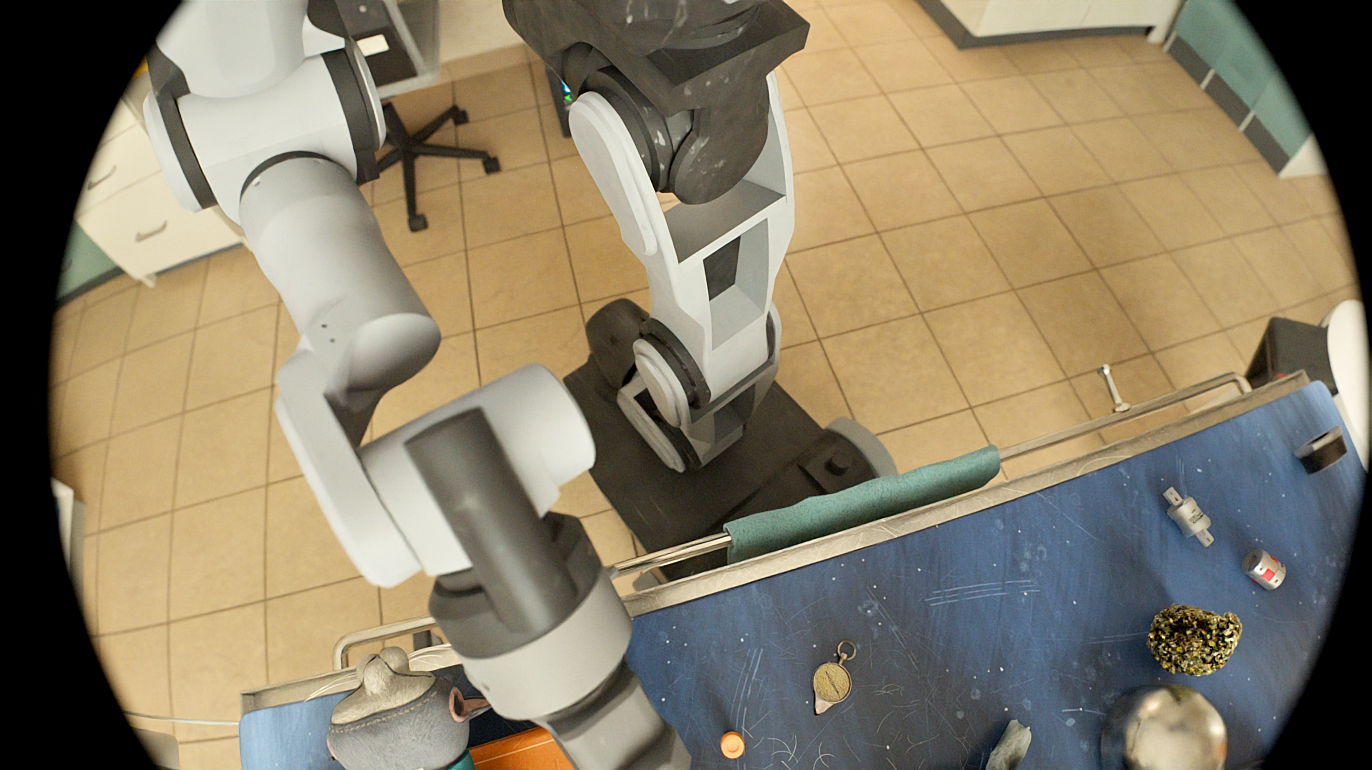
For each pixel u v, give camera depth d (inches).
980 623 20.03
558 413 10.89
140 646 46.78
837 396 57.29
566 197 69.72
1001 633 19.85
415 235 67.75
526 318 62.06
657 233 19.41
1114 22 79.56
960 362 58.72
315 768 18.10
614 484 46.78
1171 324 60.47
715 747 18.53
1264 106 69.18
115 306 65.12
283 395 9.54
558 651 10.56
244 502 53.35
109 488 53.97
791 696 19.18
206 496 53.63
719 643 19.98
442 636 47.99
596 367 50.68
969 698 18.96
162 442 56.35
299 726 18.71
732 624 20.25
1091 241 65.69
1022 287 62.85
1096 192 69.27
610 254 65.68
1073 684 18.97
